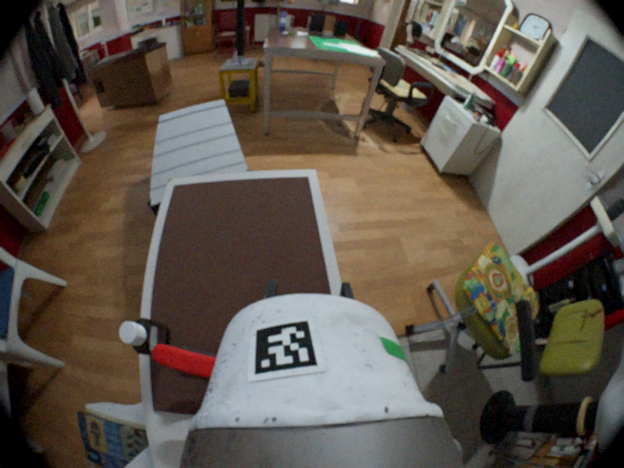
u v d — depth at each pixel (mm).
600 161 568
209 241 314
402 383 51
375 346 62
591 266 599
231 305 271
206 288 276
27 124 540
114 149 1442
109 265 943
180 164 854
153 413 170
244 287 287
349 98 2385
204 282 280
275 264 313
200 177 383
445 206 1611
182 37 2690
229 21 2597
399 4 2309
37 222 794
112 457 220
